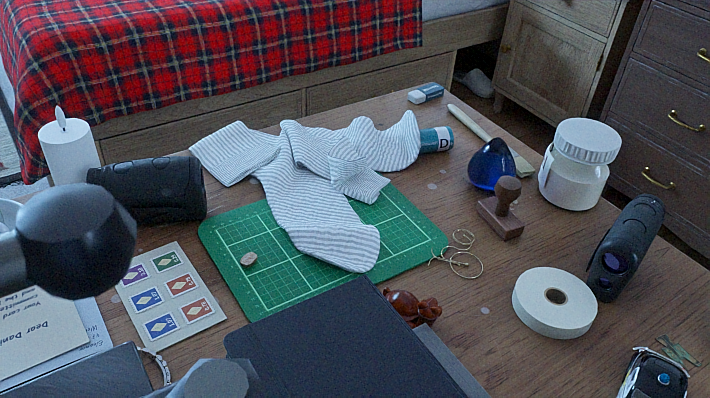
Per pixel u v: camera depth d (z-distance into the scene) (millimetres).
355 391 428
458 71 2691
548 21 2042
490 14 2261
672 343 546
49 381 338
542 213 688
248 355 447
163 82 1649
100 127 1640
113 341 515
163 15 1625
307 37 1853
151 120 1715
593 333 552
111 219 149
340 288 506
